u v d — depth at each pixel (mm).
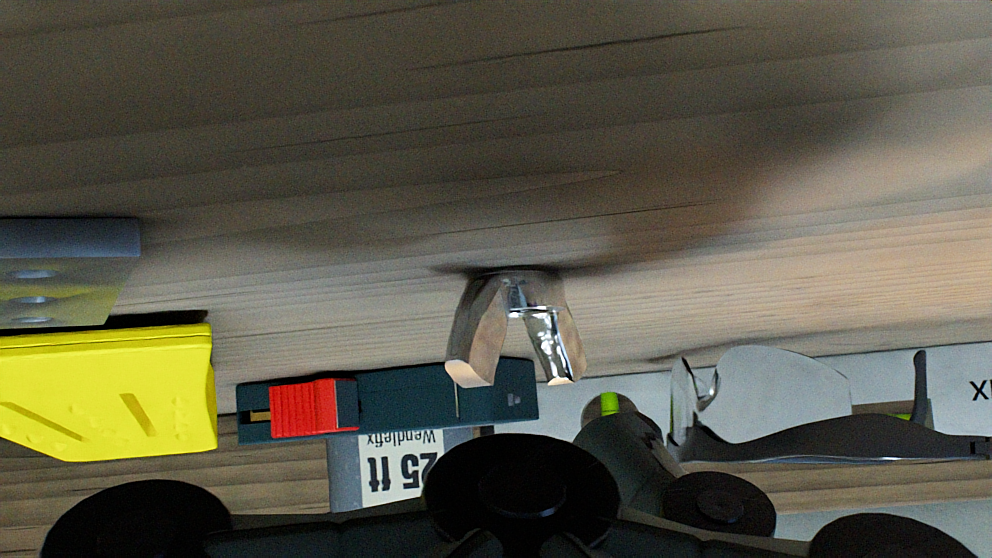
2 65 69
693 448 443
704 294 239
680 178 119
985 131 109
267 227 126
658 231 152
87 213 111
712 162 112
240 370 347
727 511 155
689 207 136
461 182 112
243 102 80
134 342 189
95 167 94
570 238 151
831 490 664
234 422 723
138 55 69
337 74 76
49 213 110
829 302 284
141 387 213
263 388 408
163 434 278
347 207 119
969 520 671
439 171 106
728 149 107
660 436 178
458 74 78
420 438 533
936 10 73
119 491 100
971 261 219
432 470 103
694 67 81
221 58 71
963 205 152
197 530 96
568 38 73
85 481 732
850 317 343
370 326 246
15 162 91
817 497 665
